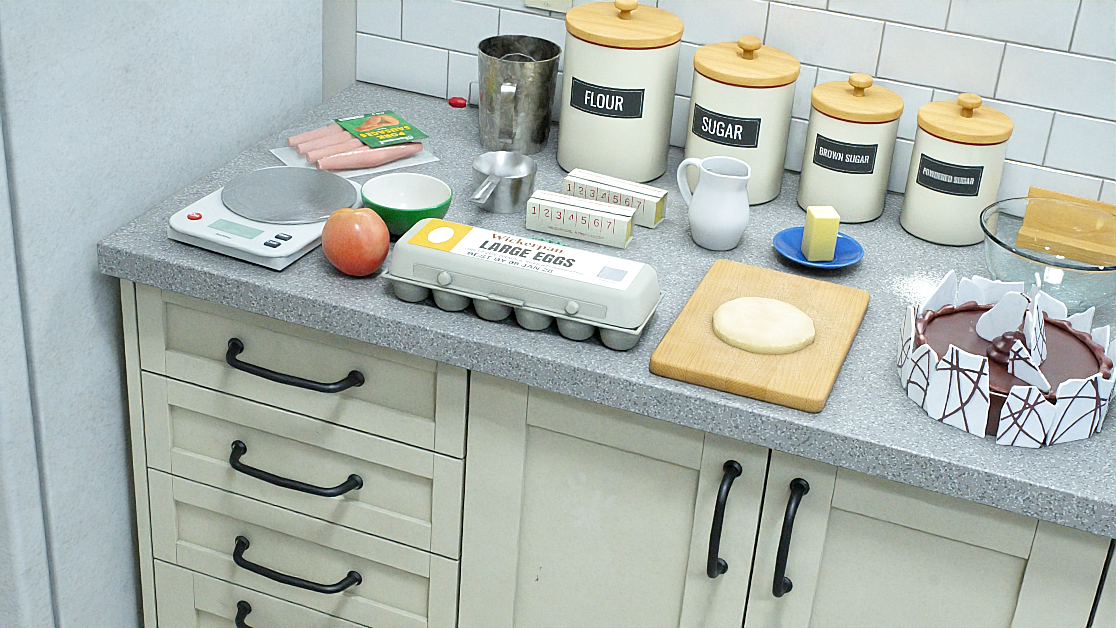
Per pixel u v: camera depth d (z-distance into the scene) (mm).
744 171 1893
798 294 1776
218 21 2009
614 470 1736
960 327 1665
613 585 1805
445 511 1842
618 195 1950
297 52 2220
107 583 2073
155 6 1872
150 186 1951
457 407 1771
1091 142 1976
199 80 1999
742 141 1982
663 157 2081
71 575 1988
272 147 2099
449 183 2032
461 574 1875
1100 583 1584
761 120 1971
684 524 1731
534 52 2160
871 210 1999
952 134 1893
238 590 2031
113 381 1974
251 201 1869
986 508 1574
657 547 1758
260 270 1780
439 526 1856
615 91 1997
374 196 1895
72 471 1936
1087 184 2000
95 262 1878
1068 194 1962
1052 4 1923
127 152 1887
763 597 1723
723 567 1720
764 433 1587
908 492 1599
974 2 1957
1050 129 1990
